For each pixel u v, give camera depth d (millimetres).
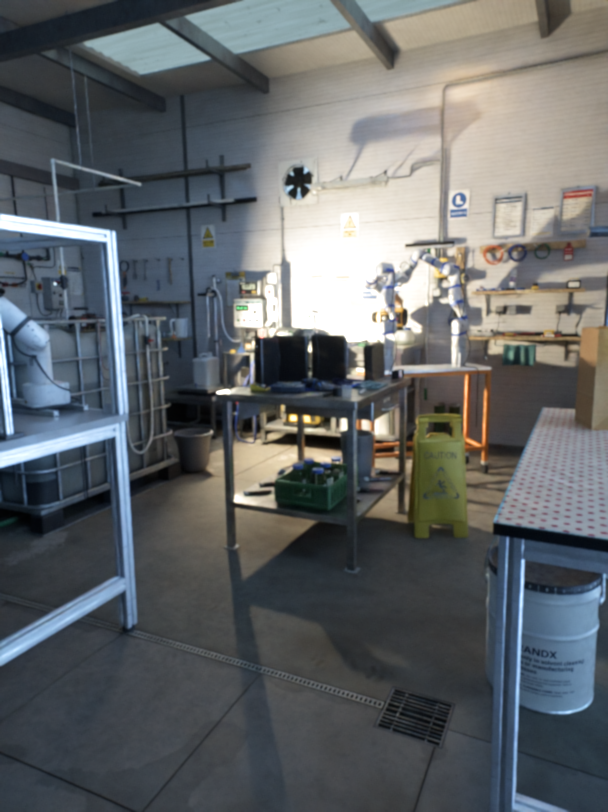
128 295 6277
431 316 4926
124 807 1450
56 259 6122
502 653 1125
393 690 1851
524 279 4574
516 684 1123
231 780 1517
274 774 1533
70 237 1821
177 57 4863
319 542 2990
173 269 5973
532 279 4550
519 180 4479
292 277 5418
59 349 3163
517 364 4479
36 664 2018
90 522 3320
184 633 2183
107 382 3496
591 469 1415
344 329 5280
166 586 2548
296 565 2731
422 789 1483
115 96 5636
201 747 1628
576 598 1683
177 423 5498
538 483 1309
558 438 1737
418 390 4996
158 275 6066
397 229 4931
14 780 1537
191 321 5983
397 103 4771
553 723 1708
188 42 4236
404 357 4663
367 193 4992
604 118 4191
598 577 1725
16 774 1556
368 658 2015
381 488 3058
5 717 1769
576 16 4171
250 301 5307
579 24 4170
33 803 1466
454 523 3026
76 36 3843
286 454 4760
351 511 2607
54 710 1790
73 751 1627
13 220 1648
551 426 1904
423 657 2018
